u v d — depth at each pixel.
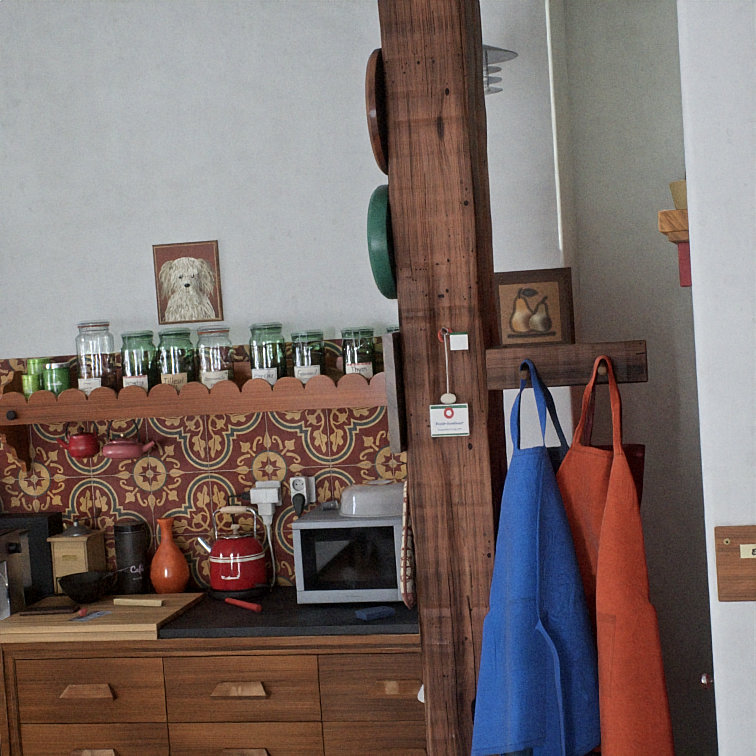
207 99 4.810
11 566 4.626
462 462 3.353
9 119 4.954
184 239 4.860
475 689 3.385
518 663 3.195
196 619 4.442
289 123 4.760
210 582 4.913
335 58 4.714
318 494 4.816
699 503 4.919
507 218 4.472
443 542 3.376
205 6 4.789
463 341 3.311
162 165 4.857
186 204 4.850
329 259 4.765
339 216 4.748
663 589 4.963
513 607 3.219
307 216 4.769
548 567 3.239
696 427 4.903
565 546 3.260
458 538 3.383
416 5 3.305
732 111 1.797
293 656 4.286
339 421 4.784
